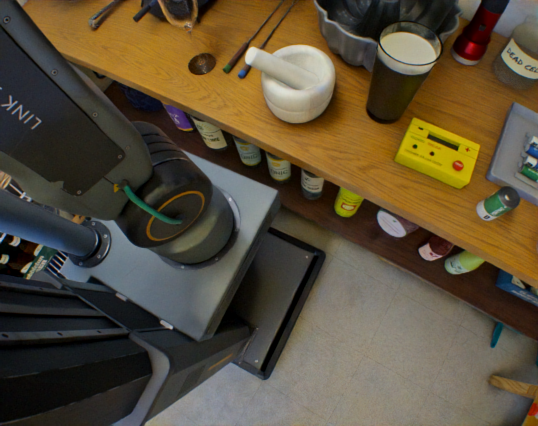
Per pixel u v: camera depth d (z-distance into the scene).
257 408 1.171
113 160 0.241
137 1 0.682
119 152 0.240
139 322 0.418
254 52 0.404
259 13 0.622
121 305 0.454
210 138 0.966
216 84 0.568
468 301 0.840
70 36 0.669
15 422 0.148
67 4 0.721
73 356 0.235
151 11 0.621
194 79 0.577
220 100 0.555
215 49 0.598
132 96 1.083
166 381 0.341
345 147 0.500
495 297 0.834
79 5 0.710
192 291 0.489
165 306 0.485
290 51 0.472
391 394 1.140
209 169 0.557
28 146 0.182
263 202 0.526
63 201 0.232
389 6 0.477
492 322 1.181
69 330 0.279
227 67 0.563
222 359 0.665
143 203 0.289
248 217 0.520
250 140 0.540
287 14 0.613
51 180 0.211
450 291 0.854
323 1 0.537
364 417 1.123
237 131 0.536
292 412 1.155
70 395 0.205
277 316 1.035
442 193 0.459
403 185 0.469
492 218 0.427
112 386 0.258
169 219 0.314
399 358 1.180
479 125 0.490
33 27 0.139
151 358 0.342
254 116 0.536
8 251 0.940
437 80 0.527
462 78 0.524
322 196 0.985
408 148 0.456
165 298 0.489
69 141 0.201
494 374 1.115
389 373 1.166
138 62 0.609
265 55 0.413
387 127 0.504
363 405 1.138
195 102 0.559
